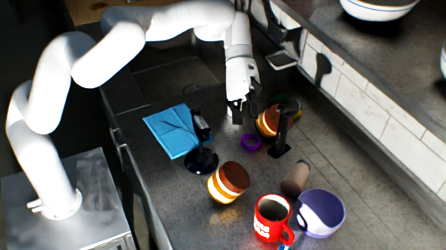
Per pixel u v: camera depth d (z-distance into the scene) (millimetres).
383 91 645
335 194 1034
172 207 1008
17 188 1279
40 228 1175
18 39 3198
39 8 3556
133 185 1888
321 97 1243
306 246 930
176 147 1150
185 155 1124
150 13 944
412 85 630
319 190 978
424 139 939
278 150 1116
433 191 966
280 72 1405
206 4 966
